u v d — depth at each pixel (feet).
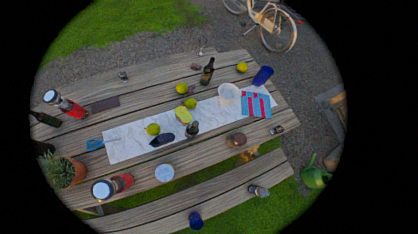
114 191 1.272
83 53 5.908
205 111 2.512
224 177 3.015
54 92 1.563
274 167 3.205
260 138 2.397
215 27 7.165
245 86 2.800
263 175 3.076
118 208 3.580
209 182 2.955
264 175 3.077
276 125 2.515
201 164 2.167
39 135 2.108
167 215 2.706
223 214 3.927
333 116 5.581
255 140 2.377
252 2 6.251
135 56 5.980
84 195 1.845
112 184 1.282
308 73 6.458
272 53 6.737
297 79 6.205
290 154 4.786
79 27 6.680
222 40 6.774
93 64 5.687
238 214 3.943
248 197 2.873
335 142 5.096
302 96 5.839
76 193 1.840
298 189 4.308
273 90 2.829
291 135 5.076
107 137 2.210
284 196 4.206
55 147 2.055
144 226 2.517
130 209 2.628
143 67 3.986
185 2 8.061
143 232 2.464
